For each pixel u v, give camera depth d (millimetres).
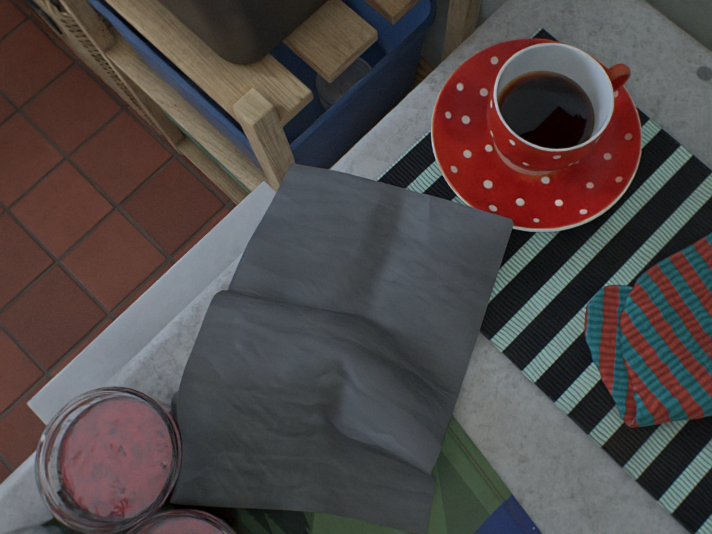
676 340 489
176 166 1436
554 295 505
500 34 561
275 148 663
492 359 497
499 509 470
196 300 509
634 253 513
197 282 529
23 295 1367
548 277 508
